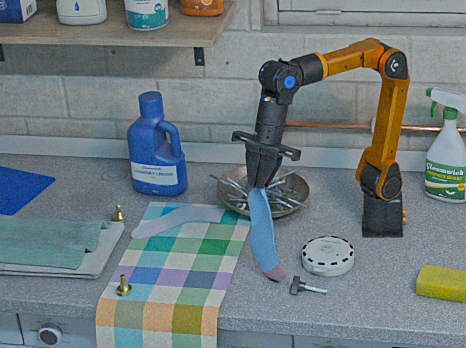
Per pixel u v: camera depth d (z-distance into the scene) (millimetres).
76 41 2247
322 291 2079
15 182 2568
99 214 2412
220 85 2501
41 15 2380
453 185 2326
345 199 2400
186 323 2050
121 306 2084
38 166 2641
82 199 2479
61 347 2249
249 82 2481
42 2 2460
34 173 2603
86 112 2619
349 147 2514
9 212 2441
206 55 2468
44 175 2590
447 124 2277
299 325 2013
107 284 2160
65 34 2263
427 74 2376
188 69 2497
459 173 2306
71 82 2583
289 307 2050
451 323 1972
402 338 1977
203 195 2458
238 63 2461
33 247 2224
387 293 2070
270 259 2093
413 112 2431
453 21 2350
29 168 2635
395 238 2242
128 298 2103
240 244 2254
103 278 2181
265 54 2434
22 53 2570
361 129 2437
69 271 2177
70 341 2234
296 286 2082
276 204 2355
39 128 2674
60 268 2188
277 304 2061
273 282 2128
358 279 2118
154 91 2396
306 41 2396
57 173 2602
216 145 2572
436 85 2385
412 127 2405
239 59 2455
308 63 1969
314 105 2476
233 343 2141
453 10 2337
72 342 2234
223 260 2203
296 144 2540
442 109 2412
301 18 2423
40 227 2305
